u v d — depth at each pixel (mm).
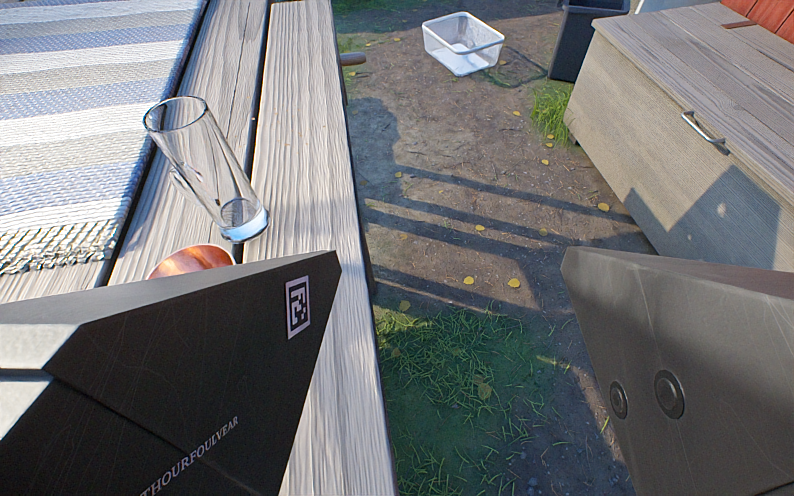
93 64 444
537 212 1364
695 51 1124
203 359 57
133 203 321
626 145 1239
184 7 538
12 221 294
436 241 1297
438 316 1129
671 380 62
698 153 978
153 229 297
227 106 399
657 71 1066
